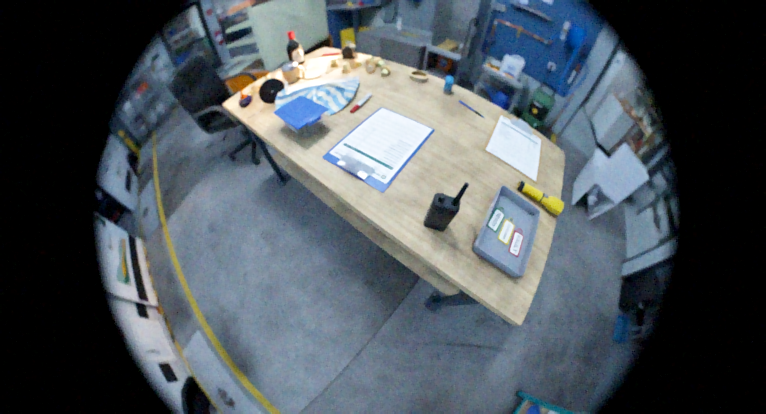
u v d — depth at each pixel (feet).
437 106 2.367
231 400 2.343
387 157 1.908
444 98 2.474
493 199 1.725
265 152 3.884
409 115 2.245
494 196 1.766
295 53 2.759
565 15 2.674
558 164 2.049
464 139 2.095
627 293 3.078
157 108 6.946
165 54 5.319
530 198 1.776
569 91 4.804
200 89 3.206
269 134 2.094
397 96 2.438
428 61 7.052
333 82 2.396
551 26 3.407
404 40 6.227
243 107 2.434
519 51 5.084
